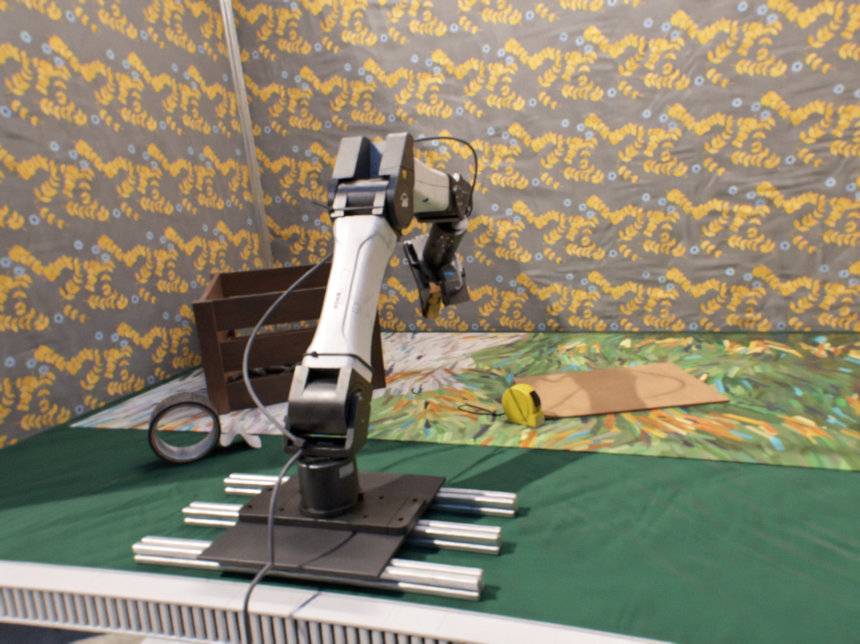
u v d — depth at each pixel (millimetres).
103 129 1265
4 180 1090
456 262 1113
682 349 1317
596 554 660
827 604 576
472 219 1544
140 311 1339
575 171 1450
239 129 1640
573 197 1464
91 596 684
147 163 1362
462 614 591
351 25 1521
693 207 1399
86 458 1012
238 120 1638
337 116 1582
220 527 767
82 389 1216
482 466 868
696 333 1427
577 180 1453
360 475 809
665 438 909
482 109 1477
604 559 651
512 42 1426
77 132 1214
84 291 1220
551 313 1543
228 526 763
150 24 1382
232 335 1496
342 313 733
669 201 1409
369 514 694
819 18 1265
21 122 1119
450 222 1085
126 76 1320
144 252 1350
